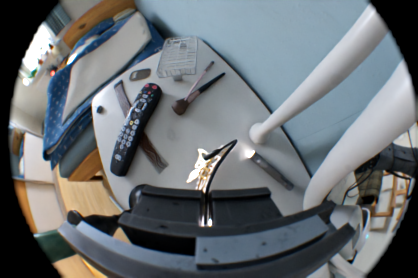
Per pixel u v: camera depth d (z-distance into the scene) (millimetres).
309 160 245
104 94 283
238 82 297
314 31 92
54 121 408
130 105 272
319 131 184
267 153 255
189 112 272
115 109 271
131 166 238
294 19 103
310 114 188
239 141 260
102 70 525
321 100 151
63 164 420
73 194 799
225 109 277
